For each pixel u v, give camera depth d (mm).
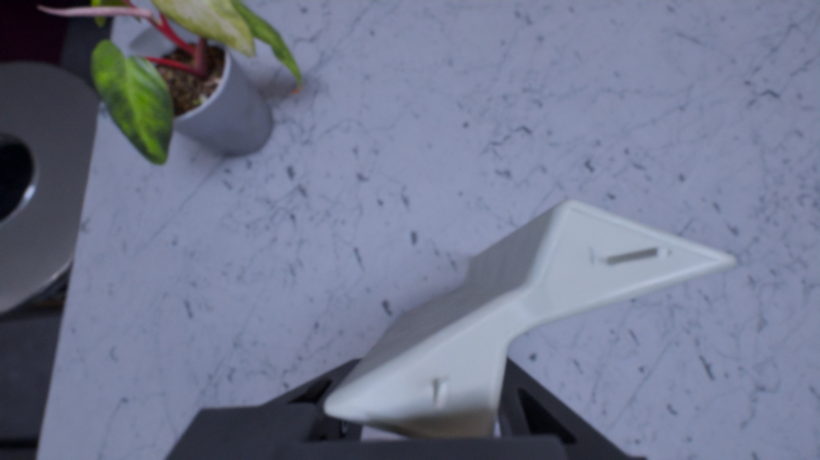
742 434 240
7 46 1162
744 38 307
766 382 246
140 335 287
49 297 388
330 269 288
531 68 316
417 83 322
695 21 314
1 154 526
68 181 398
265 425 71
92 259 306
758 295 259
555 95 308
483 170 298
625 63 310
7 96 431
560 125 302
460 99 315
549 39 322
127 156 327
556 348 261
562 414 89
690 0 320
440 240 286
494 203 290
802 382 245
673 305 262
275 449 66
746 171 281
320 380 103
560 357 260
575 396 253
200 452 67
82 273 304
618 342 259
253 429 71
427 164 303
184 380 276
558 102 307
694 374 251
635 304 264
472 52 325
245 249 297
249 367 275
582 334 262
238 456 66
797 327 253
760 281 261
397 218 294
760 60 301
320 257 291
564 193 288
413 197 297
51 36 1300
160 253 302
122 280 299
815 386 244
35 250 381
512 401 95
